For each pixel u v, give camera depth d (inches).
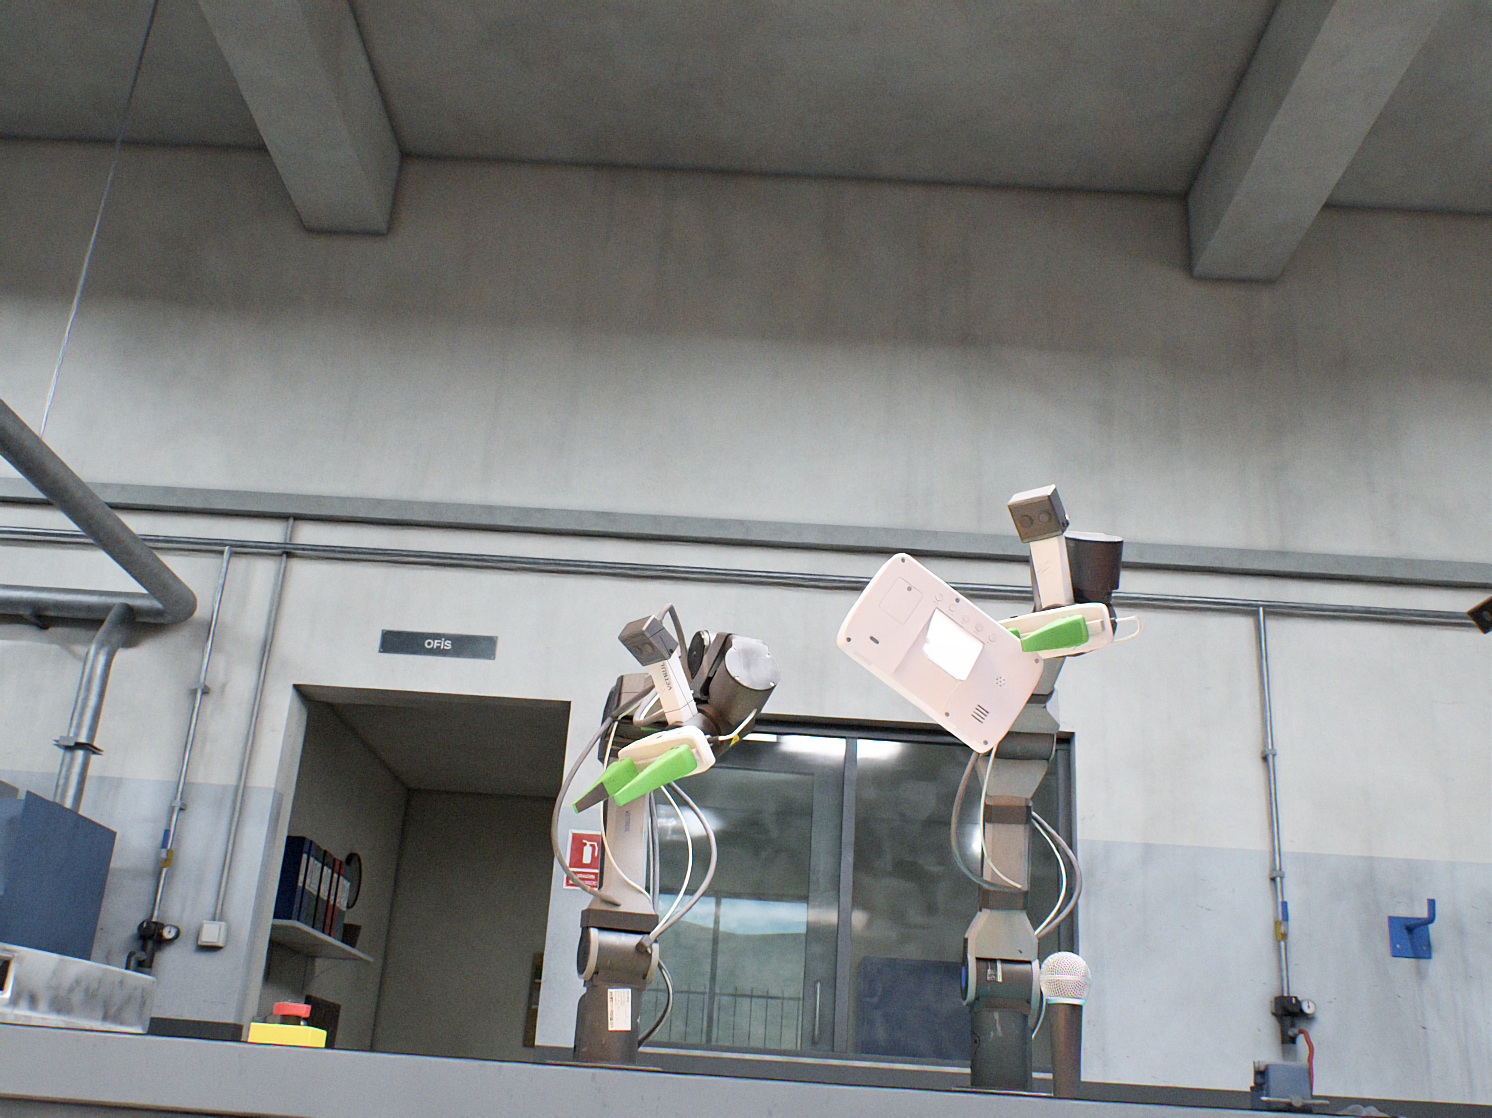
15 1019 78.20
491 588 188.67
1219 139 194.99
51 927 158.80
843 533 189.17
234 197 210.67
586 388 199.16
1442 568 187.17
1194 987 170.35
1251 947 171.98
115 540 159.26
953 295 204.30
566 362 200.63
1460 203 207.13
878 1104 26.55
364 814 323.64
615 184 211.20
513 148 209.96
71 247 207.72
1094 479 194.01
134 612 182.98
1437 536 190.91
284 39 170.97
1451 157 197.91
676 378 199.67
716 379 199.60
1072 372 199.84
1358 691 183.30
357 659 185.25
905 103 195.42
